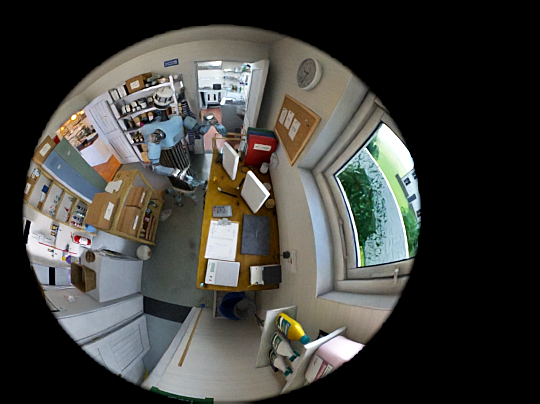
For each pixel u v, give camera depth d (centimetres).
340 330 13.5
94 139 176.6
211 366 31.9
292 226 71.3
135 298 116.0
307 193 57.3
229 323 96.3
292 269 58.5
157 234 176.4
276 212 96.9
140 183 216.4
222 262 77.1
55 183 67.2
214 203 98.9
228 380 19.4
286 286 64.9
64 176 73.0
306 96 36.9
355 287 24.3
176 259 162.8
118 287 94.2
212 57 60.5
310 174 63.6
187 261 162.4
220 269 75.2
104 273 78.7
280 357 25.0
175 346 47.1
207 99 336.4
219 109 377.5
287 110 60.8
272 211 97.2
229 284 71.2
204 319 102.8
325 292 36.3
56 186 71.4
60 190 81.7
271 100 86.3
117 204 94.9
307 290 44.2
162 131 77.0
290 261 62.2
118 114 114.4
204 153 249.5
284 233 81.3
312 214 52.3
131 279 122.2
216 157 121.0
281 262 79.3
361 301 15.1
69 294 37.4
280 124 77.2
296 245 64.0
